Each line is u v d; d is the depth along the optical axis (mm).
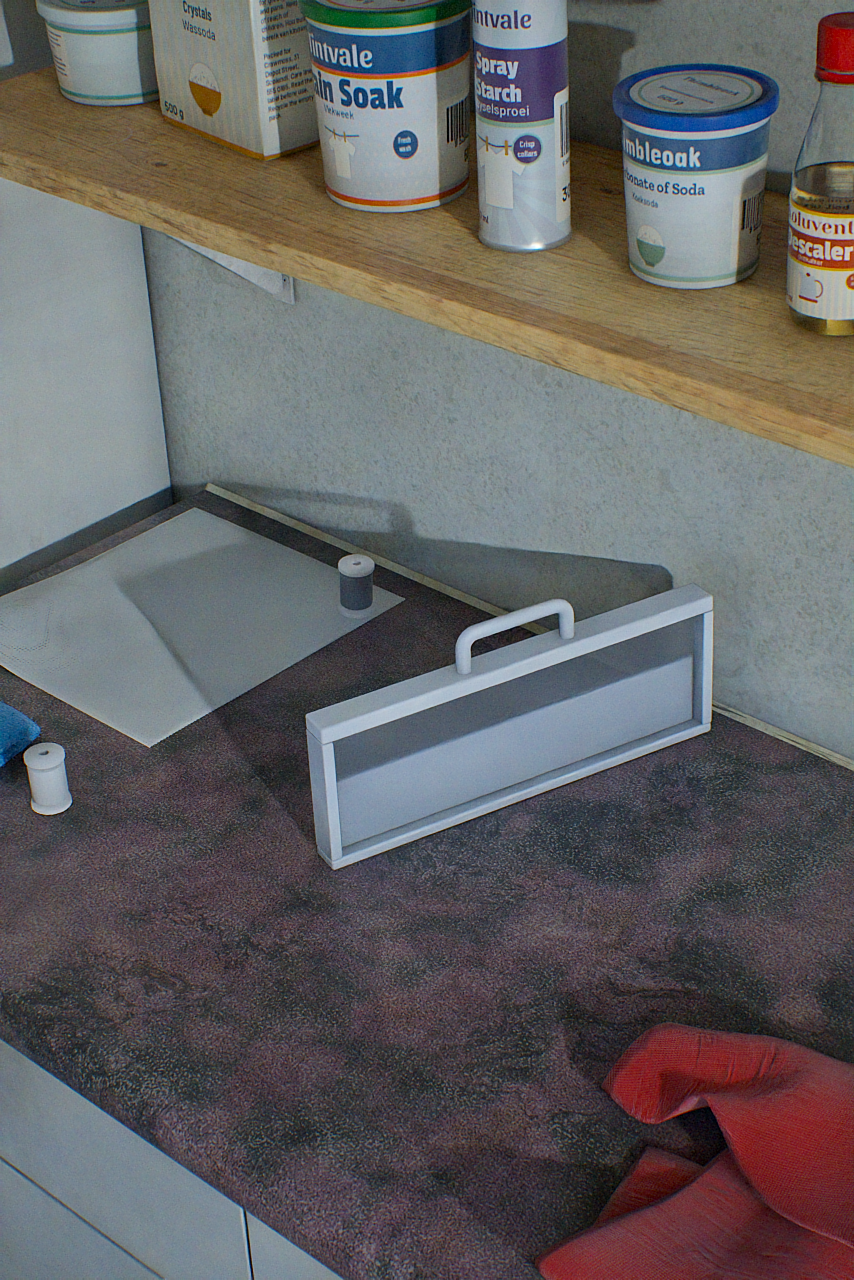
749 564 1637
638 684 1644
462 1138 1347
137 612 1868
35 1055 1456
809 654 1632
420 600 1866
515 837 1591
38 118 1672
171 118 1641
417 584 1888
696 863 1557
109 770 1683
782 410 1221
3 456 1935
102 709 1749
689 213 1331
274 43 1539
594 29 1537
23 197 1862
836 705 1634
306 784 1656
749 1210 1271
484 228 1427
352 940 1505
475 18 1362
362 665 1787
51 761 1619
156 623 1852
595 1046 1409
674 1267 1210
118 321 1977
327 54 1442
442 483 1831
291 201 1510
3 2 1787
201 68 1587
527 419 1734
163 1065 1413
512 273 1392
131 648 1822
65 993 1474
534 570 1798
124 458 2034
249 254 1473
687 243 1342
